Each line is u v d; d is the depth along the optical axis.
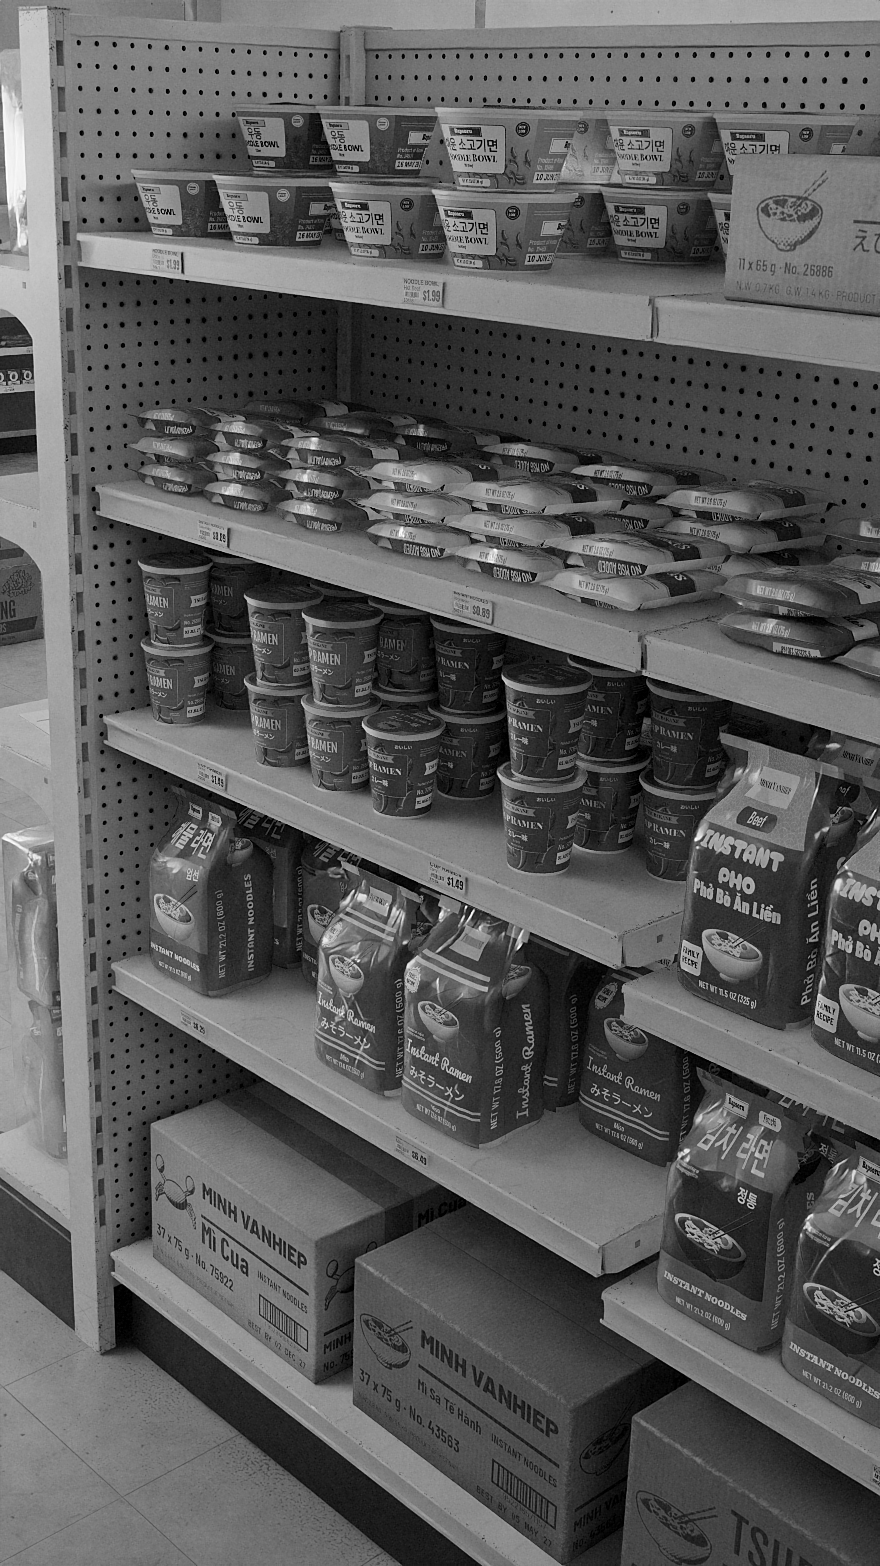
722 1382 1.886
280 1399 2.487
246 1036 2.400
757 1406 1.856
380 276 1.896
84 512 2.400
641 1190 2.078
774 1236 1.844
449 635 2.138
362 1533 2.464
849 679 1.626
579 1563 2.173
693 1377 1.906
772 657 1.686
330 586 2.291
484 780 2.204
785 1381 1.850
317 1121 2.673
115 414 2.415
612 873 2.005
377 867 2.417
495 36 2.292
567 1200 2.055
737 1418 2.021
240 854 2.473
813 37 1.969
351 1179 2.528
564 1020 2.188
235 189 2.073
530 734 1.938
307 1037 2.402
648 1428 2.005
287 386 2.591
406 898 2.213
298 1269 2.436
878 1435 1.777
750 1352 1.892
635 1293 1.982
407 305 1.867
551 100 2.254
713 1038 1.797
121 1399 2.707
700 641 1.732
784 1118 1.850
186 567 2.367
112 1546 2.430
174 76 2.345
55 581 2.437
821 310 1.557
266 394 2.571
